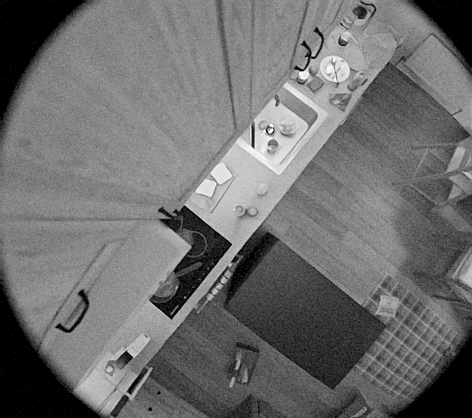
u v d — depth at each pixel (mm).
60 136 227
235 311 1374
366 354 2146
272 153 1539
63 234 327
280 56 624
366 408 1796
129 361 1185
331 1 625
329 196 2273
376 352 2146
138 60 249
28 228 252
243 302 1378
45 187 242
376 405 2099
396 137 2318
